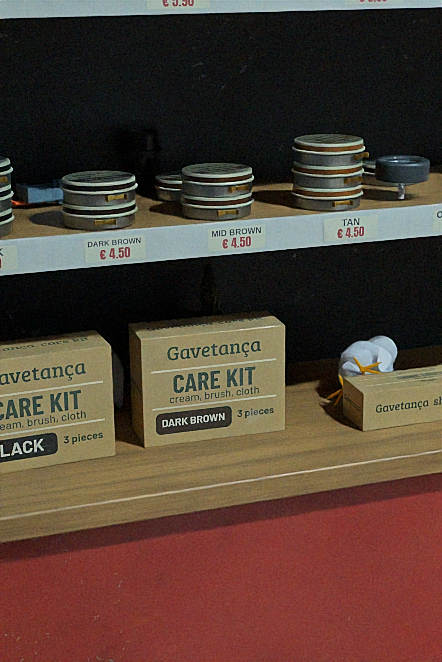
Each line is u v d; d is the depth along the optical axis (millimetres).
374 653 1340
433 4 1194
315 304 1530
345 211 1254
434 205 1260
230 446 1281
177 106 1395
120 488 1181
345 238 1236
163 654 1249
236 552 1242
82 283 1420
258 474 1210
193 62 1387
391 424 1327
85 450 1247
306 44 1425
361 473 1240
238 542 1239
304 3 1150
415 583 1331
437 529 1319
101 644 1221
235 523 1232
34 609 1184
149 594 1222
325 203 1252
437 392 1333
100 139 1377
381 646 1340
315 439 1297
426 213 1260
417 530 1310
